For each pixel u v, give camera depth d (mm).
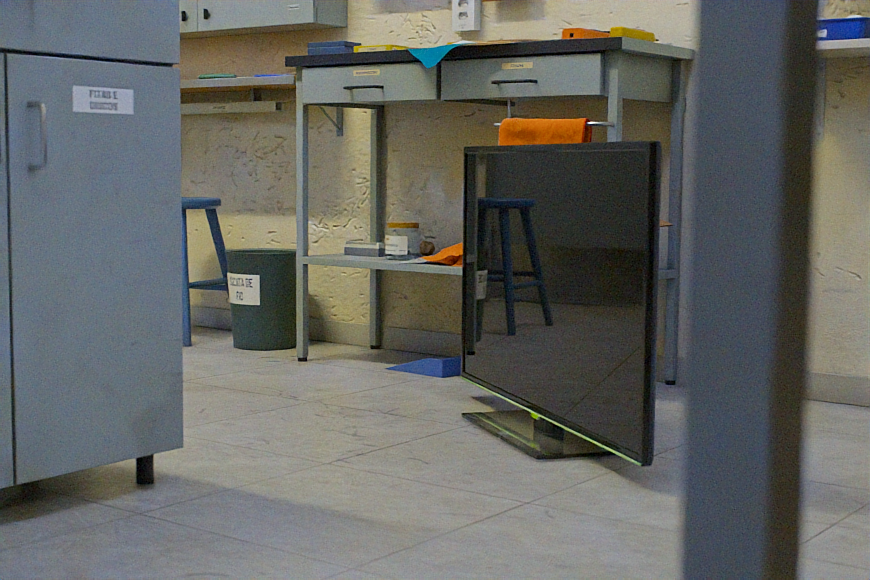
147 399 2176
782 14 501
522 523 2025
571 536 1956
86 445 2080
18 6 1926
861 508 2133
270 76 3811
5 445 1958
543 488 2246
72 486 2229
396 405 3008
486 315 2951
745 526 526
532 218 2675
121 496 2165
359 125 3934
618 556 1858
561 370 2547
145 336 2163
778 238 509
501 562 1824
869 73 2993
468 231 3058
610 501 2163
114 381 2117
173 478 2292
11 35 1919
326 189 4033
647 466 2418
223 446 2555
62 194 2011
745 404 522
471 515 2068
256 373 3448
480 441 2624
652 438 2216
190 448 2534
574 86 3039
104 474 2317
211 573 1763
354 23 3917
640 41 3019
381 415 2886
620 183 2281
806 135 524
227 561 1817
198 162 4375
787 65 504
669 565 1818
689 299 533
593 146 2376
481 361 2990
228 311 4327
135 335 2146
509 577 1758
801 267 529
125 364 2133
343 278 4017
